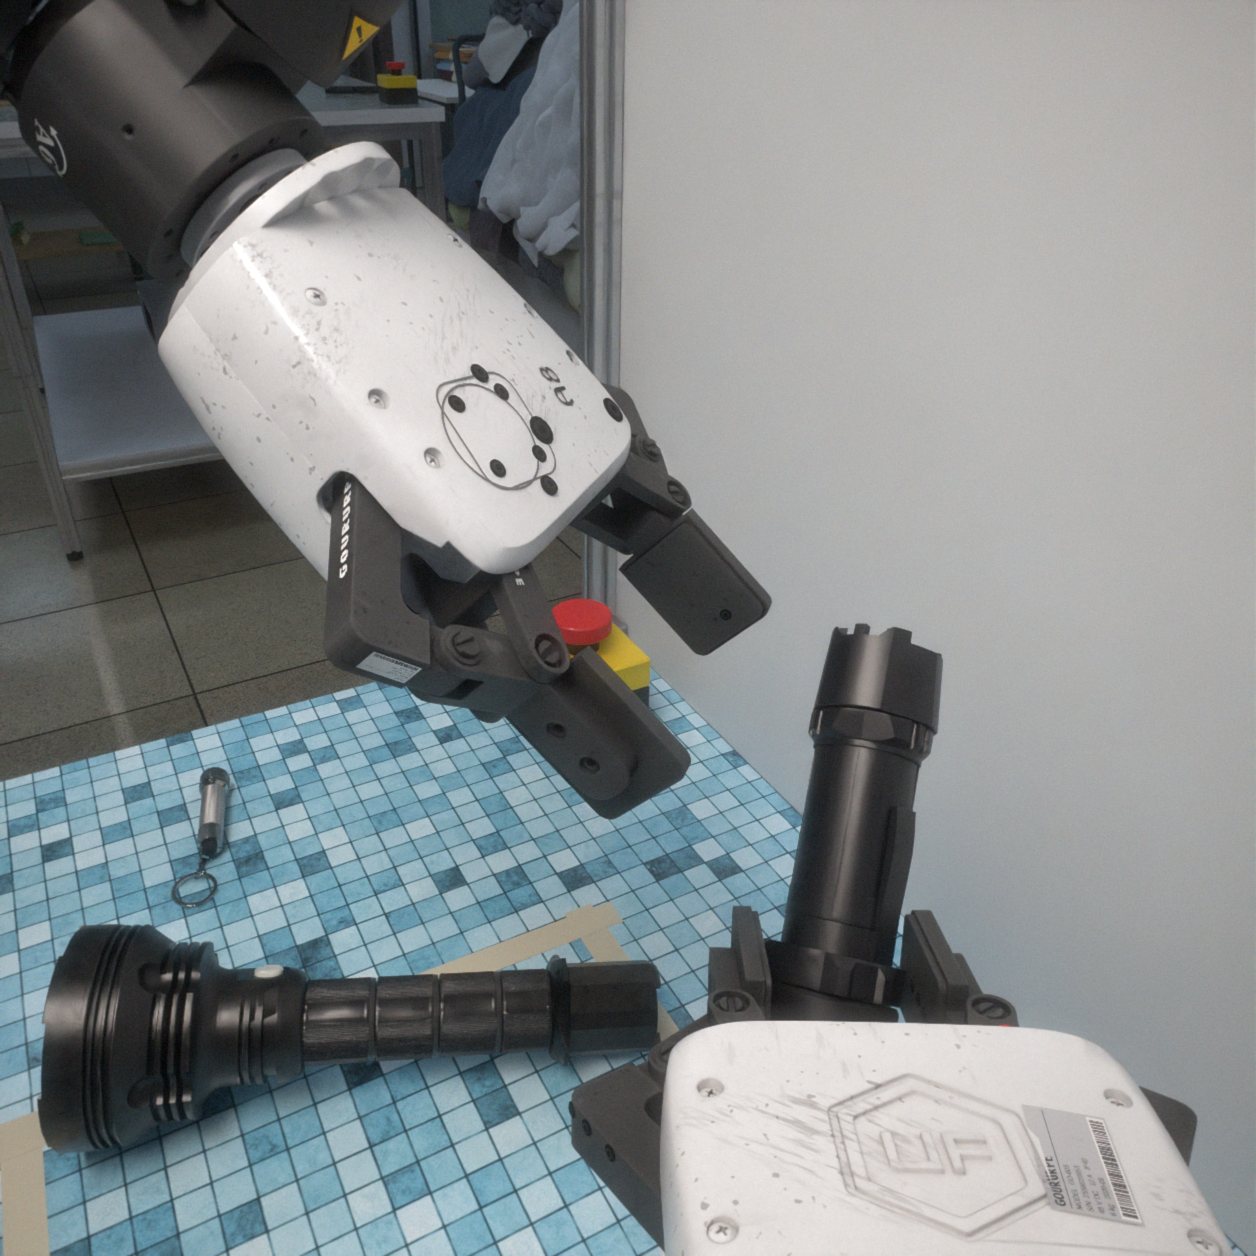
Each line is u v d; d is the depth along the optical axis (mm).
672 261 620
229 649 2099
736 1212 186
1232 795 380
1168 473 372
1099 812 437
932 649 502
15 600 2245
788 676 618
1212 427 354
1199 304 347
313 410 242
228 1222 429
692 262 602
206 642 2119
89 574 2346
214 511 2627
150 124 247
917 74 427
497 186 2933
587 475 287
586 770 263
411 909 574
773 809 648
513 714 261
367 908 574
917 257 451
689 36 554
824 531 554
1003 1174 194
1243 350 338
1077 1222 183
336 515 250
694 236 594
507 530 252
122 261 4800
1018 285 409
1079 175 374
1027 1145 202
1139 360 371
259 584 2321
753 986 273
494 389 270
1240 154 325
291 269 244
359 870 598
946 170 426
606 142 635
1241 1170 417
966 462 455
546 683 253
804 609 587
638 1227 431
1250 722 367
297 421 244
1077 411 399
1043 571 432
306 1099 477
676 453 670
